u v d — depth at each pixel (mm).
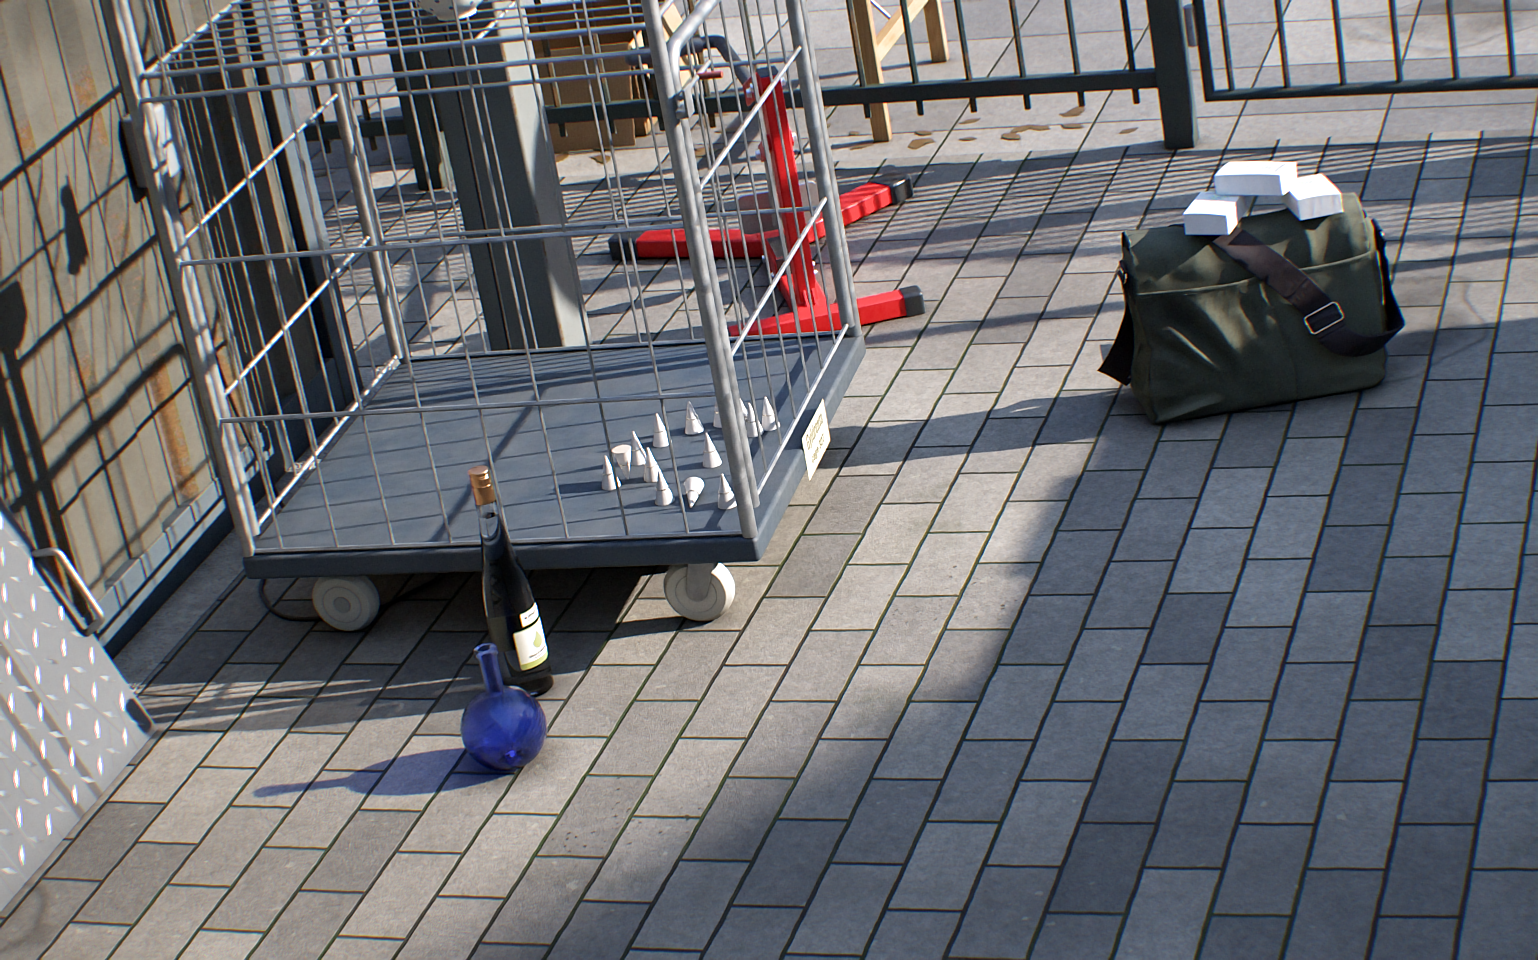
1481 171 5625
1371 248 4754
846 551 4631
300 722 4416
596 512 4485
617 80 6522
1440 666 4025
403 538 4513
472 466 4710
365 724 4378
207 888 4028
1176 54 5901
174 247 4340
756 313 4404
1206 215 4718
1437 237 5369
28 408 4497
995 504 4692
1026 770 3969
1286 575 4330
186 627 4761
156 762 4373
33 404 4510
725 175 6277
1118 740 3998
